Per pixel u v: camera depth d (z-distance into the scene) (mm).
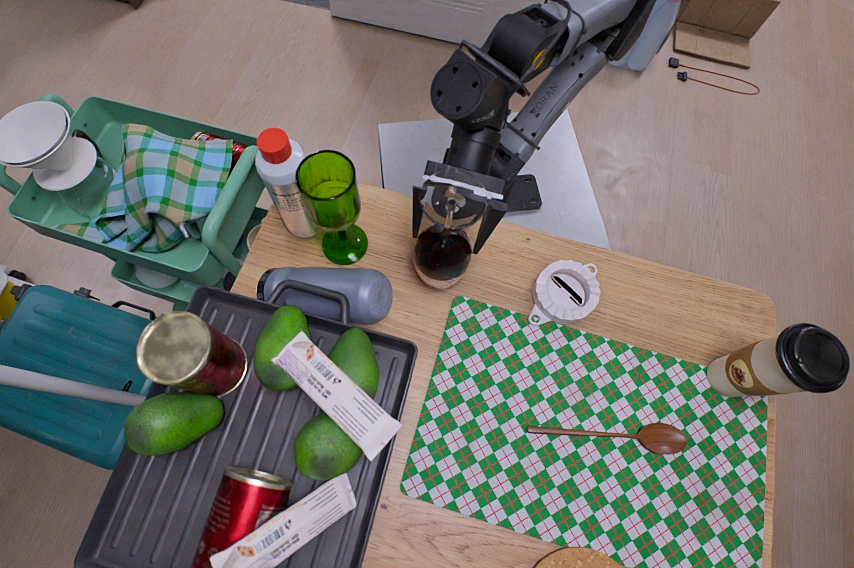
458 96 454
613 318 679
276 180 570
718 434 612
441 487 589
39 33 1901
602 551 560
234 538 400
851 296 1451
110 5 1963
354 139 1682
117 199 727
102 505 457
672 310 683
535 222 843
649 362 650
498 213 539
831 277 1477
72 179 683
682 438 602
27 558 1164
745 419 619
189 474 485
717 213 1568
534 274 705
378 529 572
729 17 1821
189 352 427
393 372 526
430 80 1792
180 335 434
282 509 435
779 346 501
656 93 1774
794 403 1321
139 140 690
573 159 897
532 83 1788
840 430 1290
